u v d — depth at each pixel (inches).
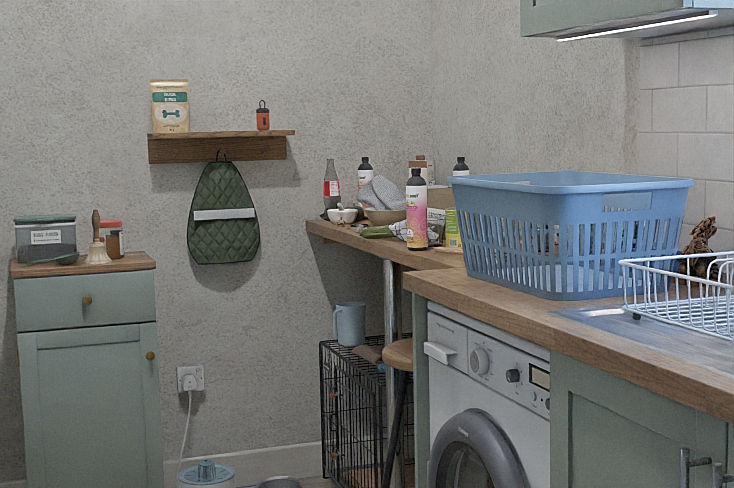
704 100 85.78
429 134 143.13
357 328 134.50
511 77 119.55
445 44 137.14
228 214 132.47
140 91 129.67
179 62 130.86
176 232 133.11
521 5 89.36
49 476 119.25
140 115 130.00
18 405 129.02
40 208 127.28
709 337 60.27
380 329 143.95
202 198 131.77
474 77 129.15
